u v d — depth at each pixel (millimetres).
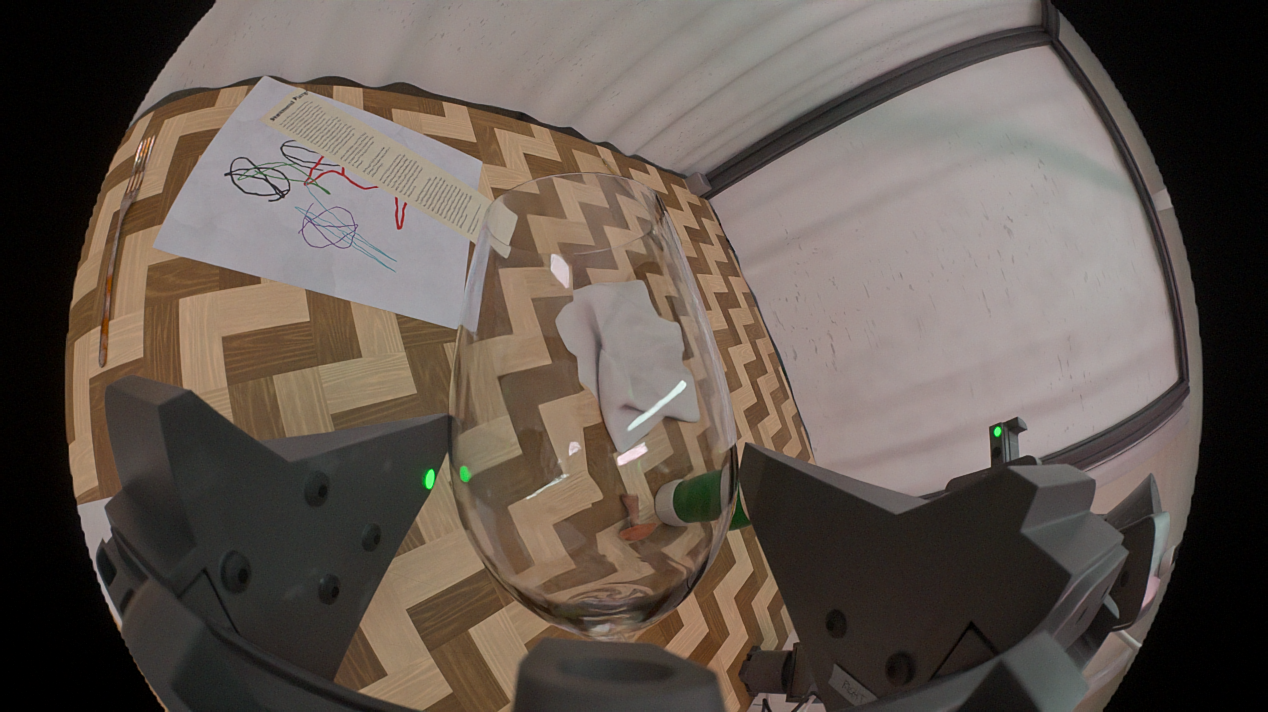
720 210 878
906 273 670
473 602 259
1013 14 261
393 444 75
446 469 280
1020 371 562
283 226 222
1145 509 71
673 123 616
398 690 193
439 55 321
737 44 455
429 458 91
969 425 640
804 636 72
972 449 650
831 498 71
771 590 557
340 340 245
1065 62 242
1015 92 410
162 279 137
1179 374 225
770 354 831
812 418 847
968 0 282
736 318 755
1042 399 534
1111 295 387
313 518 51
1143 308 319
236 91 176
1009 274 547
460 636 241
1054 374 514
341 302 251
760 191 815
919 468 724
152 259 128
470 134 395
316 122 250
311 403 219
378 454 70
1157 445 368
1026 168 457
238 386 181
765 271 837
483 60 353
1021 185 481
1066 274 464
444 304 319
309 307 231
